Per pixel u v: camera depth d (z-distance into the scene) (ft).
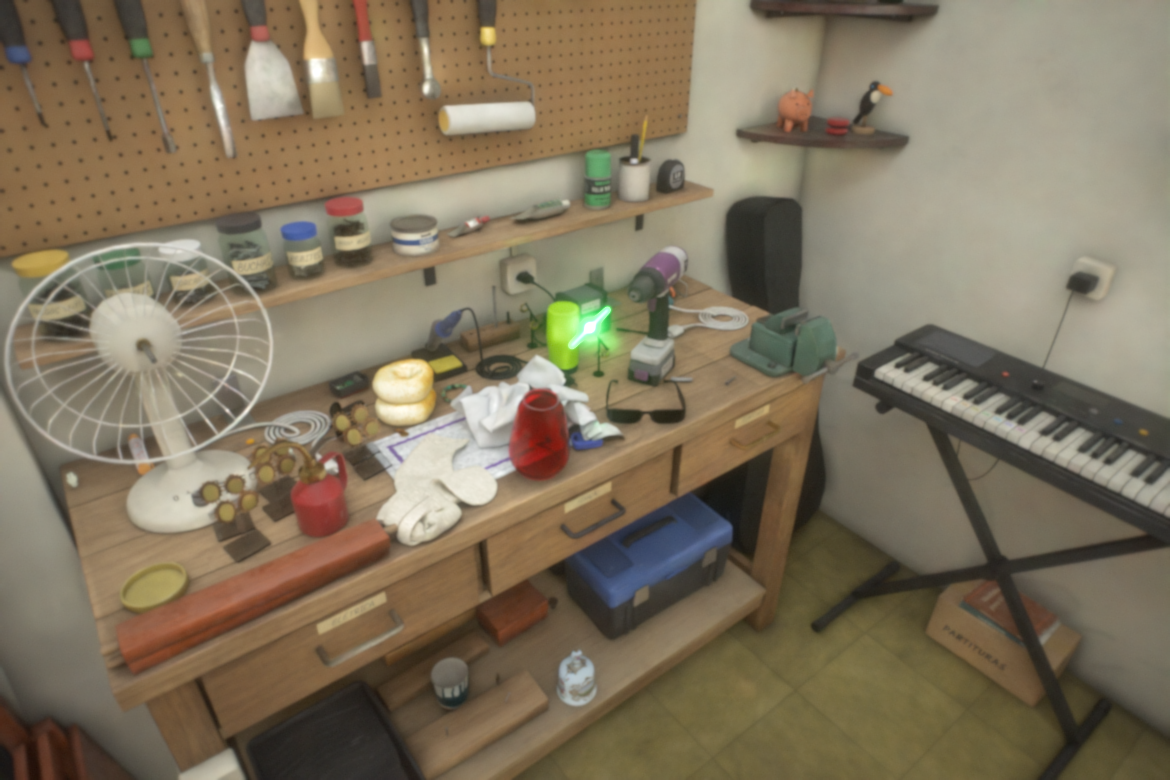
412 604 3.591
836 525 7.811
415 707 5.295
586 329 5.170
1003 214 5.487
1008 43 5.087
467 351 5.045
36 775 4.000
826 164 6.572
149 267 3.790
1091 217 5.023
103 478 3.829
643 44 5.006
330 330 4.572
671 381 4.601
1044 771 5.416
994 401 5.027
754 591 6.275
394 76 4.071
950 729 5.784
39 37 3.081
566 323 4.566
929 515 6.892
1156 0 4.367
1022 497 6.086
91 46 3.201
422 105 4.241
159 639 2.801
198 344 4.112
